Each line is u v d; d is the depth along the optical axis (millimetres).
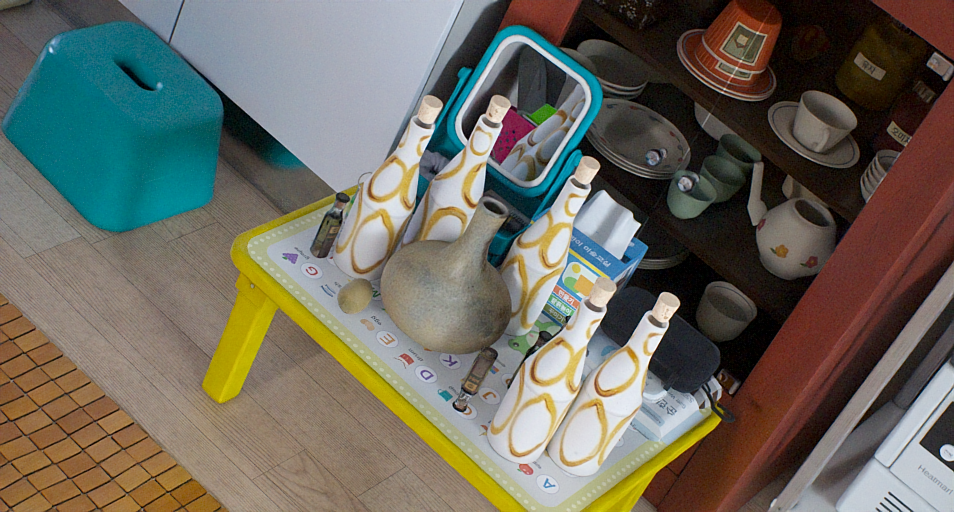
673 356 2372
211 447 2436
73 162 2679
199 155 2730
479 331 2267
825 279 2372
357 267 2368
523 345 2412
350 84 2609
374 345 2296
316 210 2461
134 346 2525
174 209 2761
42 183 2711
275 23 2662
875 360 2801
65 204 2695
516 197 2585
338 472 2492
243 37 2712
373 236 2332
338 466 2500
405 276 2270
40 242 2612
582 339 2124
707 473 2584
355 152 2646
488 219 2229
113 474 2327
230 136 2897
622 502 2556
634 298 2427
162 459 2379
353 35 2576
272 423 2514
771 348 2462
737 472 2534
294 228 2414
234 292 2690
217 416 2484
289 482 2442
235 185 2885
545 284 2361
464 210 2372
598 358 2403
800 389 2423
